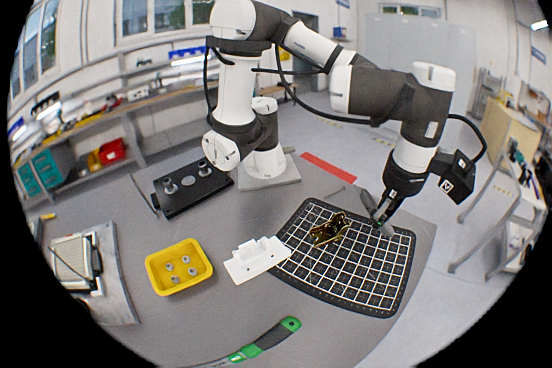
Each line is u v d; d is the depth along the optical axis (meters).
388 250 0.243
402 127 0.195
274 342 0.092
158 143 1.870
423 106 0.151
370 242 0.272
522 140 0.691
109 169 1.303
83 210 0.219
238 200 0.405
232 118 0.294
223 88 0.273
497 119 1.361
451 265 0.507
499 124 1.263
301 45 0.293
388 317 0.107
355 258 0.245
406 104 0.160
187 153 0.591
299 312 0.157
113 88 1.505
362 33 5.266
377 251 0.248
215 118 0.300
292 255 0.267
